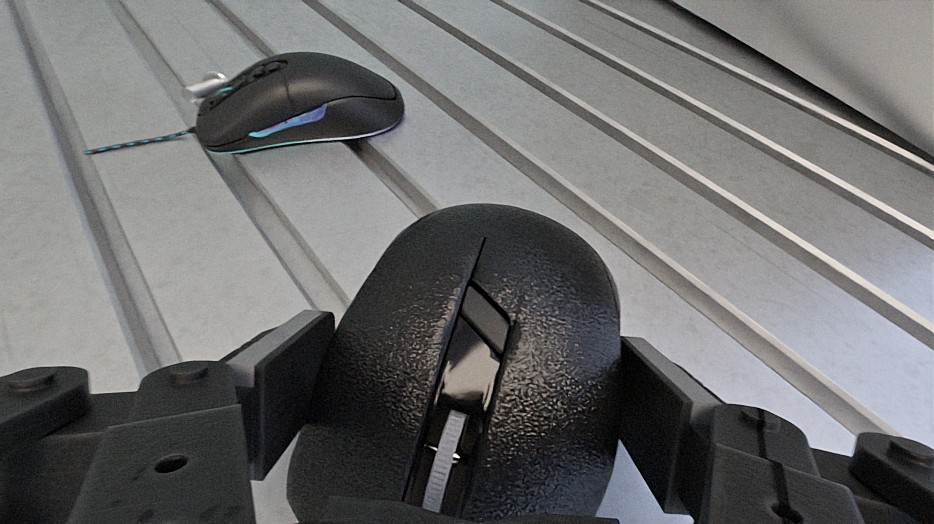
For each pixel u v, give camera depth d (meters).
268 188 0.155
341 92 0.161
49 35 0.216
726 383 0.117
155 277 0.131
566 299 0.091
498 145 0.184
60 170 0.157
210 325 0.122
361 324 0.092
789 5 0.195
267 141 0.163
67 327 0.119
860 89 0.187
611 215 0.154
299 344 0.084
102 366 0.113
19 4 0.260
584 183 0.163
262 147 0.165
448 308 0.089
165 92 0.190
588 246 0.107
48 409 0.052
